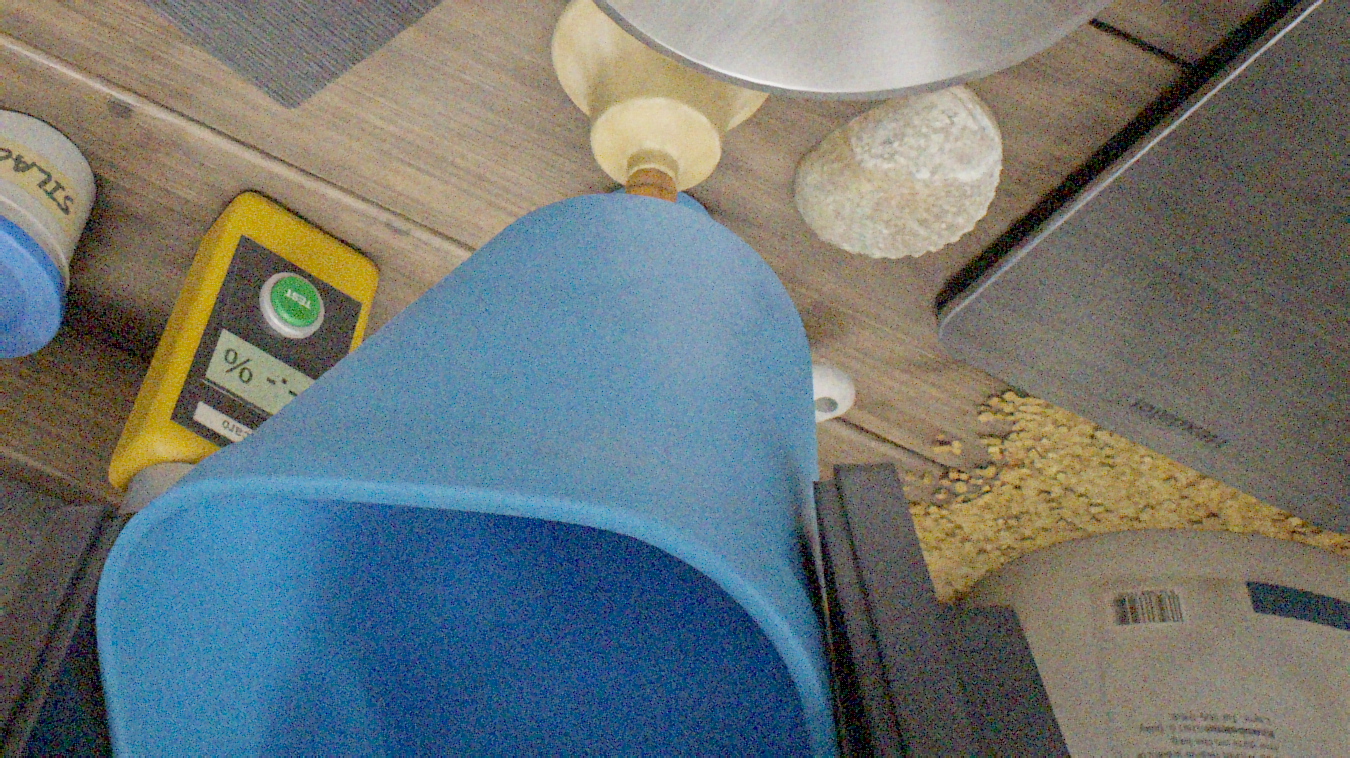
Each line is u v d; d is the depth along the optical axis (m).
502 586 0.197
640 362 0.144
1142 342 0.553
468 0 0.563
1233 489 0.609
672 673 0.180
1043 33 0.437
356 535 0.181
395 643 0.181
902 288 0.593
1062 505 0.642
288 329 0.607
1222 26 0.486
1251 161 0.493
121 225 0.699
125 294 0.730
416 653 0.182
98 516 0.147
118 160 0.671
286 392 0.590
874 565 0.119
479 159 0.612
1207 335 0.543
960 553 0.680
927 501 0.666
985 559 0.678
